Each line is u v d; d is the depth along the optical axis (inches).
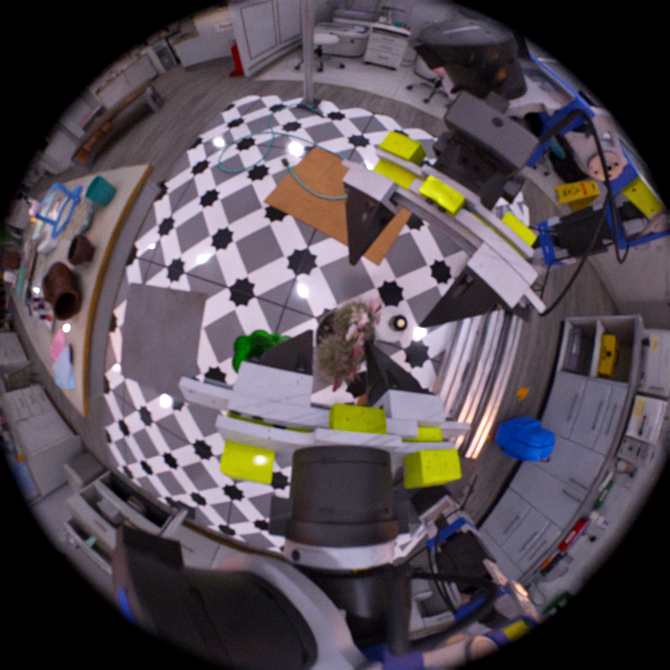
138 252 16.47
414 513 16.74
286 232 17.60
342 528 2.82
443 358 18.62
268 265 17.58
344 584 2.09
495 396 17.62
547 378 51.91
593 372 33.52
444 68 2.07
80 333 14.08
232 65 40.55
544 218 51.14
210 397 4.59
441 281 18.59
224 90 41.78
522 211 19.33
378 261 18.04
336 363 7.71
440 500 14.10
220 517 17.64
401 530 3.54
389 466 4.23
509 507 42.28
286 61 42.69
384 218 6.88
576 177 43.16
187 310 17.10
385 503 3.46
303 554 2.61
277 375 4.94
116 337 16.47
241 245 17.36
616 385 22.93
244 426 3.95
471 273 5.14
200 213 16.95
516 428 43.67
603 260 45.77
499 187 4.20
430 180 4.66
